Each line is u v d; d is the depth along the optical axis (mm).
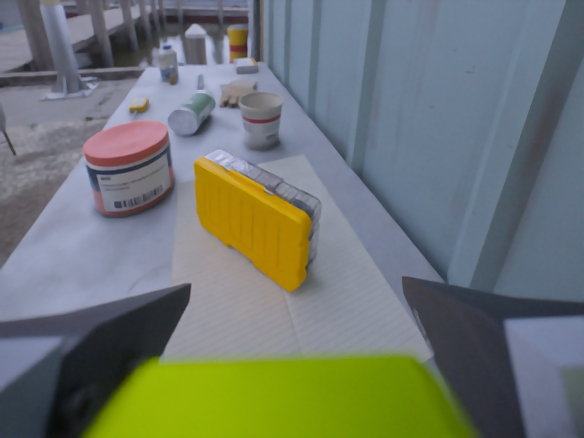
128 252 395
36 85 3041
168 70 1107
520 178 286
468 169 356
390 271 389
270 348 297
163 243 412
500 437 50
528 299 64
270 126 650
